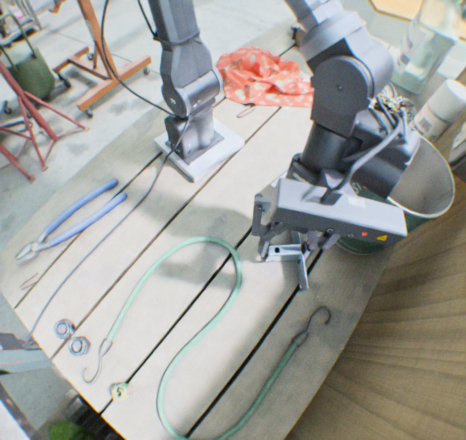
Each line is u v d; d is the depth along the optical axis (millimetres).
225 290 390
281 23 726
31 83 1524
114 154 493
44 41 2253
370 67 158
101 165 482
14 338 503
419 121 395
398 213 201
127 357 347
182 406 322
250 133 515
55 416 824
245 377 340
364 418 245
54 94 1831
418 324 275
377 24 1091
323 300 384
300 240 383
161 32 277
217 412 319
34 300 375
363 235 205
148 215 439
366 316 429
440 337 224
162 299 383
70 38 2232
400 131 178
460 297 230
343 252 415
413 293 330
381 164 208
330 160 245
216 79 360
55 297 379
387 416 216
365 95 168
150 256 410
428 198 332
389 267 467
